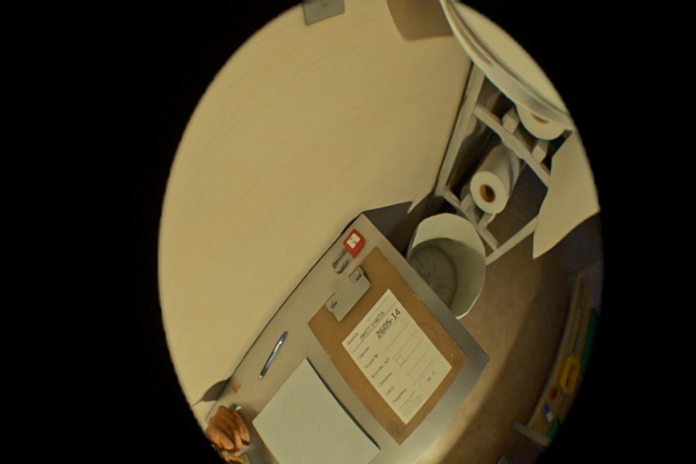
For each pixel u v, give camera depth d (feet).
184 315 0.481
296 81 0.444
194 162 0.303
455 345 1.147
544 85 0.182
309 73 0.457
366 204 1.455
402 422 1.014
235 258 0.668
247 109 0.372
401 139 1.235
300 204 0.862
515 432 3.032
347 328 1.197
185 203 0.333
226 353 0.910
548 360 3.493
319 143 0.720
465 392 1.059
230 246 0.611
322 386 1.074
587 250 4.407
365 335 1.180
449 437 3.227
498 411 3.293
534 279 4.196
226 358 0.932
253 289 0.891
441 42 0.744
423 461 3.081
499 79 0.312
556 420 2.294
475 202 2.517
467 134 2.593
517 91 0.312
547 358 3.516
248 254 0.732
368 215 1.612
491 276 4.270
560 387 2.602
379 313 1.219
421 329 1.186
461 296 2.820
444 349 1.143
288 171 0.678
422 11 0.494
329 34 0.388
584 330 2.910
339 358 1.141
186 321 0.502
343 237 1.394
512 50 0.188
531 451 2.707
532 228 1.668
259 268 0.852
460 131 1.757
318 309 1.245
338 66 0.517
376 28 0.474
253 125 0.426
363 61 0.572
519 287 4.155
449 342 1.155
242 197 0.551
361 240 1.319
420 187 2.344
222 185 0.445
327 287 1.288
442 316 1.216
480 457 2.961
